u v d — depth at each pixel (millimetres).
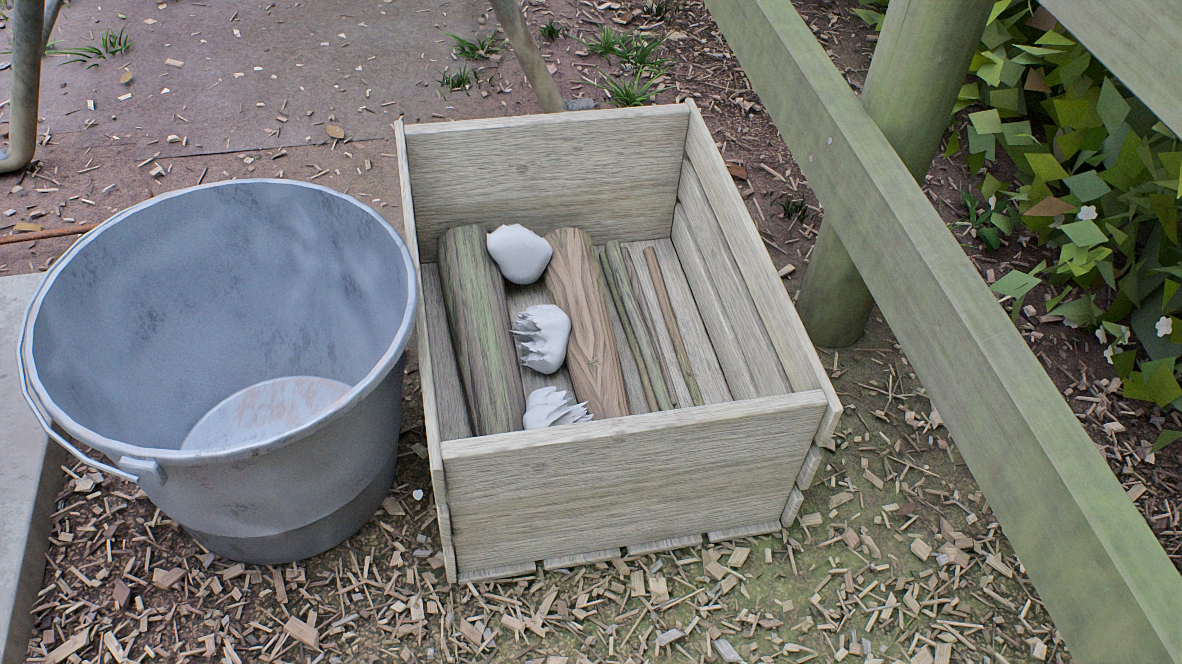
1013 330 650
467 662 763
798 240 1158
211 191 795
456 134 941
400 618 783
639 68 1387
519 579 815
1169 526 894
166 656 754
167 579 795
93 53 1348
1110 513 549
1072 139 983
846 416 971
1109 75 1041
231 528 734
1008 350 636
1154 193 942
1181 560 877
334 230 820
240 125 1249
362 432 713
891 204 741
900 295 742
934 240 712
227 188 799
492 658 769
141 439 813
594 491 748
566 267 994
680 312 1039
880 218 759
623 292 1017
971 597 839
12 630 727
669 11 1539
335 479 730
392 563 820
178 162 1194
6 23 1404
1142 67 462
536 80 1214
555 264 1006
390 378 715
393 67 1360
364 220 790
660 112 976
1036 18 1128
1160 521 895
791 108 908
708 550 846
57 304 711
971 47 756
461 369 917
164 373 848
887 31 772
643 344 967
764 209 1195
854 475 920
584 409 870
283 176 1184
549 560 822
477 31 1448
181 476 646
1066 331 1077
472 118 1291
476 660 777
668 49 1450
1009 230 1112
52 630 757
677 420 700
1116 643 533
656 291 1048
